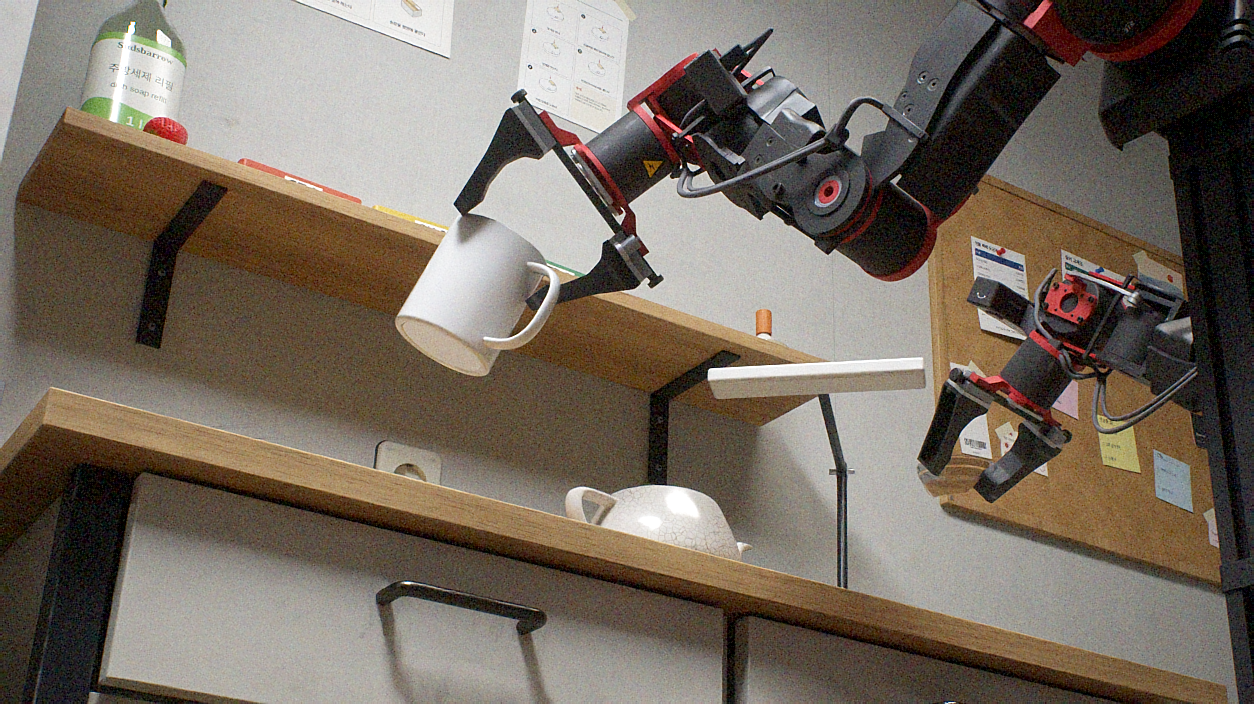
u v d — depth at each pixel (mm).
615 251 1255
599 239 2014
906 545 2111
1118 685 1347
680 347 1855
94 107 1621
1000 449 2255
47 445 967
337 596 1025
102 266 1649
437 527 1067
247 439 1006
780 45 2322
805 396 1959
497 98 2006
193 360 1666
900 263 1107
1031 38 1060
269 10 1870
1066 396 2370
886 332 2231
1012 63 1047
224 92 1799
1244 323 1031
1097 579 2285
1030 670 1313
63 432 948
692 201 2122
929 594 2102
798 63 2329
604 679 1109
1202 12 1067
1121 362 1442
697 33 2239
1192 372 1337
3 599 1100
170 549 978
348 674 1011
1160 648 2305
